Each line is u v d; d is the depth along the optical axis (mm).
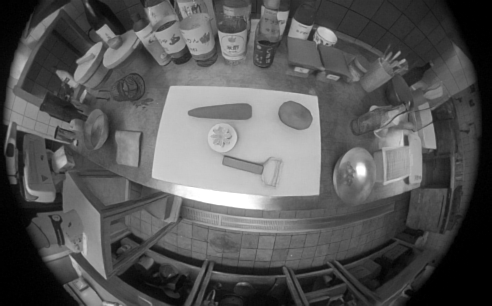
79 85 387
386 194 276
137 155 319
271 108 336
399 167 250
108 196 1019
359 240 865
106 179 1072
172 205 906
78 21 221
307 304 372
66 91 327
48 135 278
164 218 795
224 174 297
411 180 259
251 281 695
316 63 307
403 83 316
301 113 271
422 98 258
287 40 328
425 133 303
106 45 429
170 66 401
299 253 896
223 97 346
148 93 376
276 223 1046
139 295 264
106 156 322
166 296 553
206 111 304
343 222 953
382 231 847
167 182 308
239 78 381
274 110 335
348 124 342
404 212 858
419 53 222
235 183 292
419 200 673
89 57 286
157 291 573
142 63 415
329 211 1000
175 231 968
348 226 934
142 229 949
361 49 372
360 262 658
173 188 304
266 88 371
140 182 305
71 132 316
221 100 344
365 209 966
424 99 249
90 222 221
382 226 868
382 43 308
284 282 677
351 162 306
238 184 291
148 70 403
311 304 391
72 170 301
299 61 307
